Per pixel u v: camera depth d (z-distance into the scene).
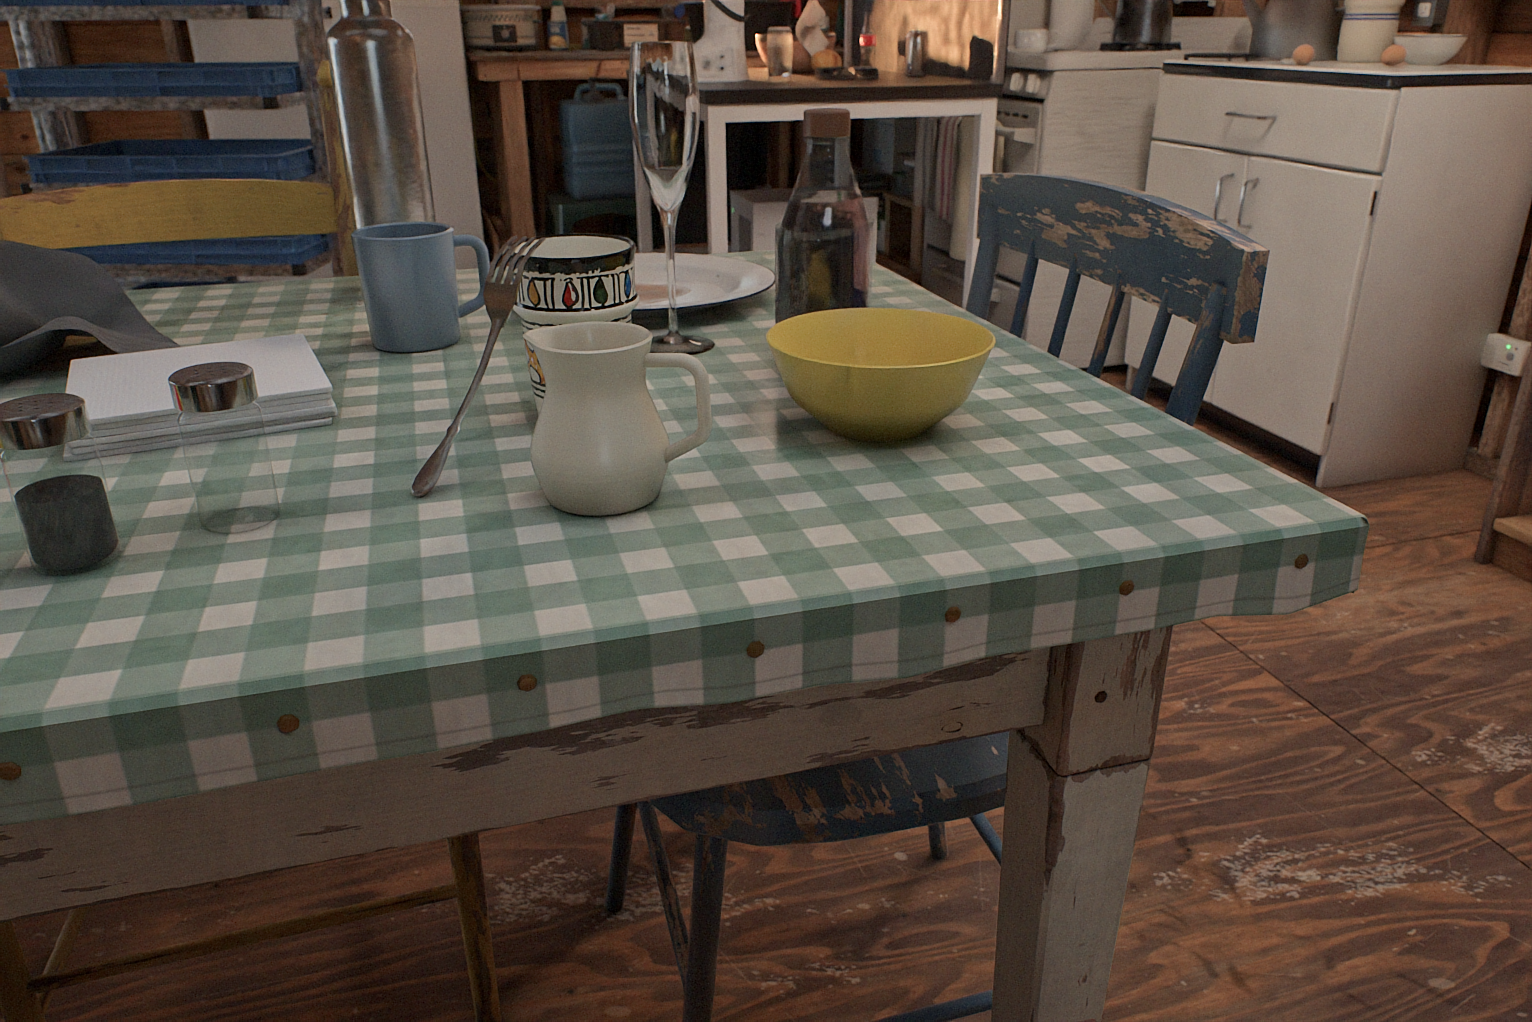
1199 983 1.284
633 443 0.622
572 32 4.886
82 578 0.570
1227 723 1.754
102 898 0.564
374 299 0.933
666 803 0.905
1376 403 2.569
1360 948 1.331
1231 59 2.933
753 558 0.587
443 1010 1.255
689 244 4.540
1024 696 0.690
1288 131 2.554
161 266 2.649
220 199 1.234
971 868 1.459
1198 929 1.360
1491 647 1.960
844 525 0.624
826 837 0.881
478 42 4.382
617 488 0.624
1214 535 0.609
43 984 1.044
